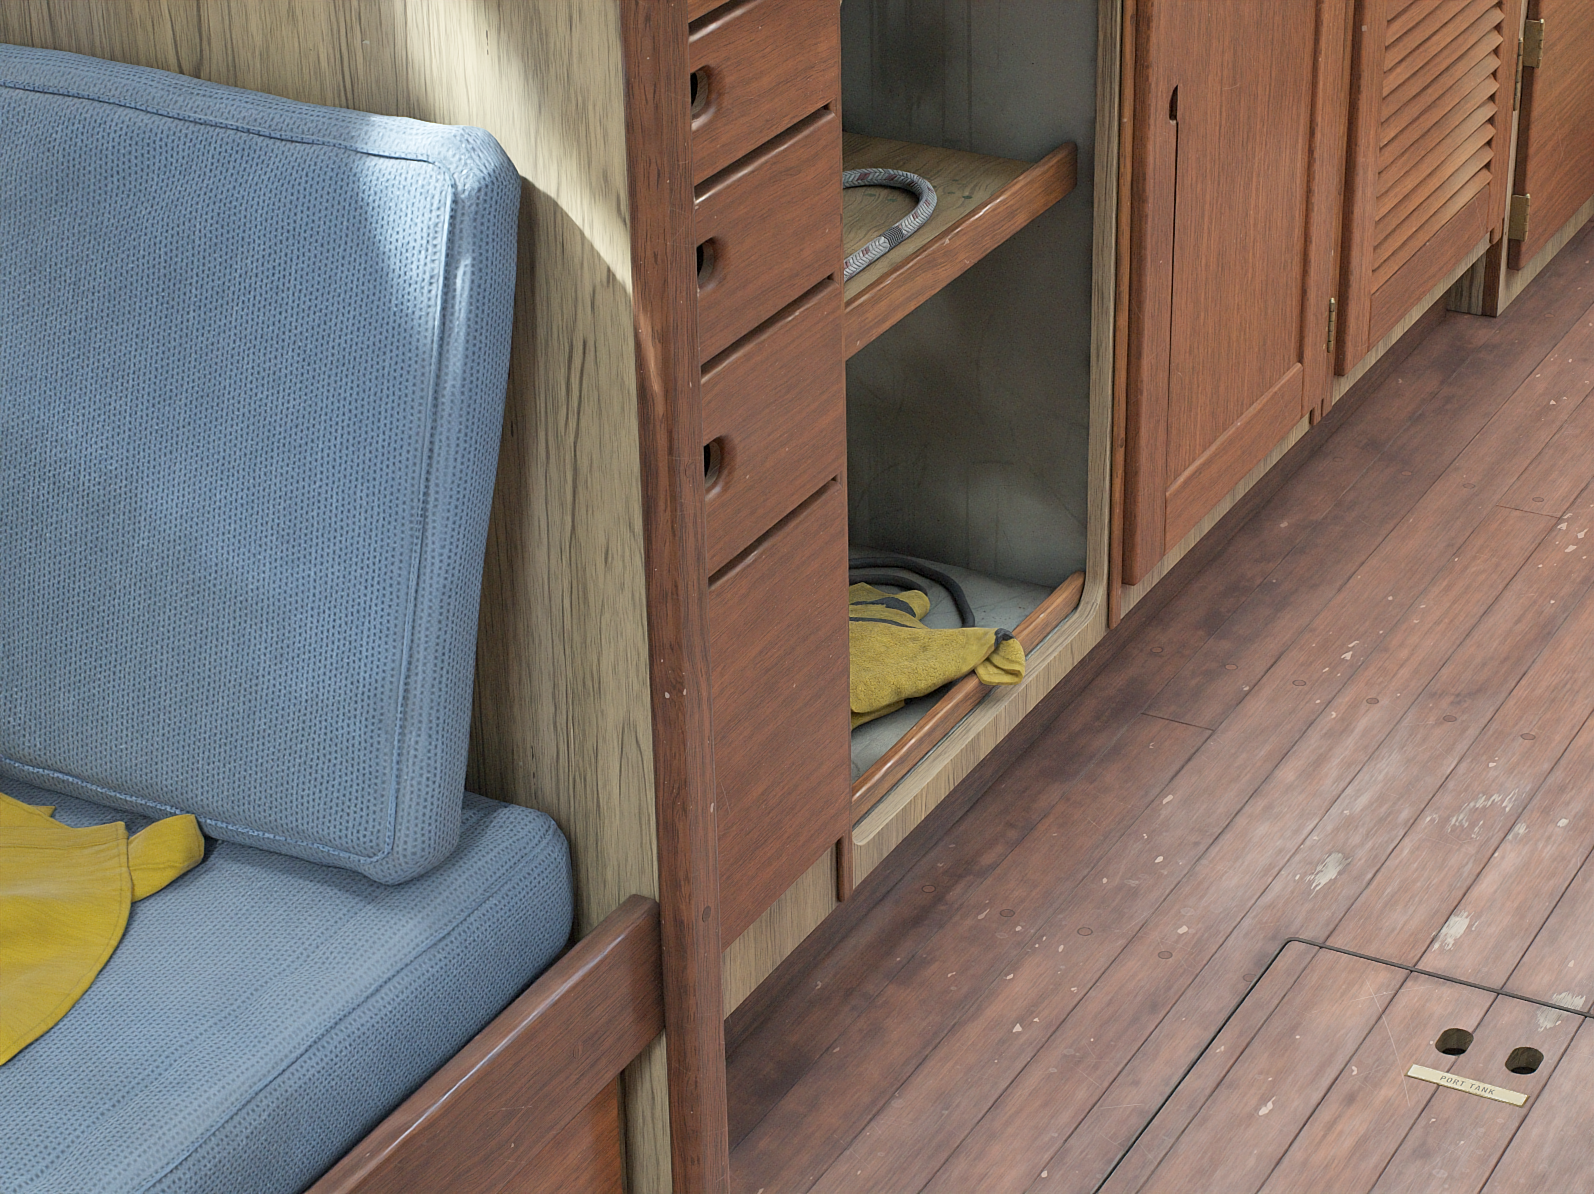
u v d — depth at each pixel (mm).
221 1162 1697
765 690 2357
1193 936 2716
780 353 2274
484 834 1925
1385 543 3328
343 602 1805
